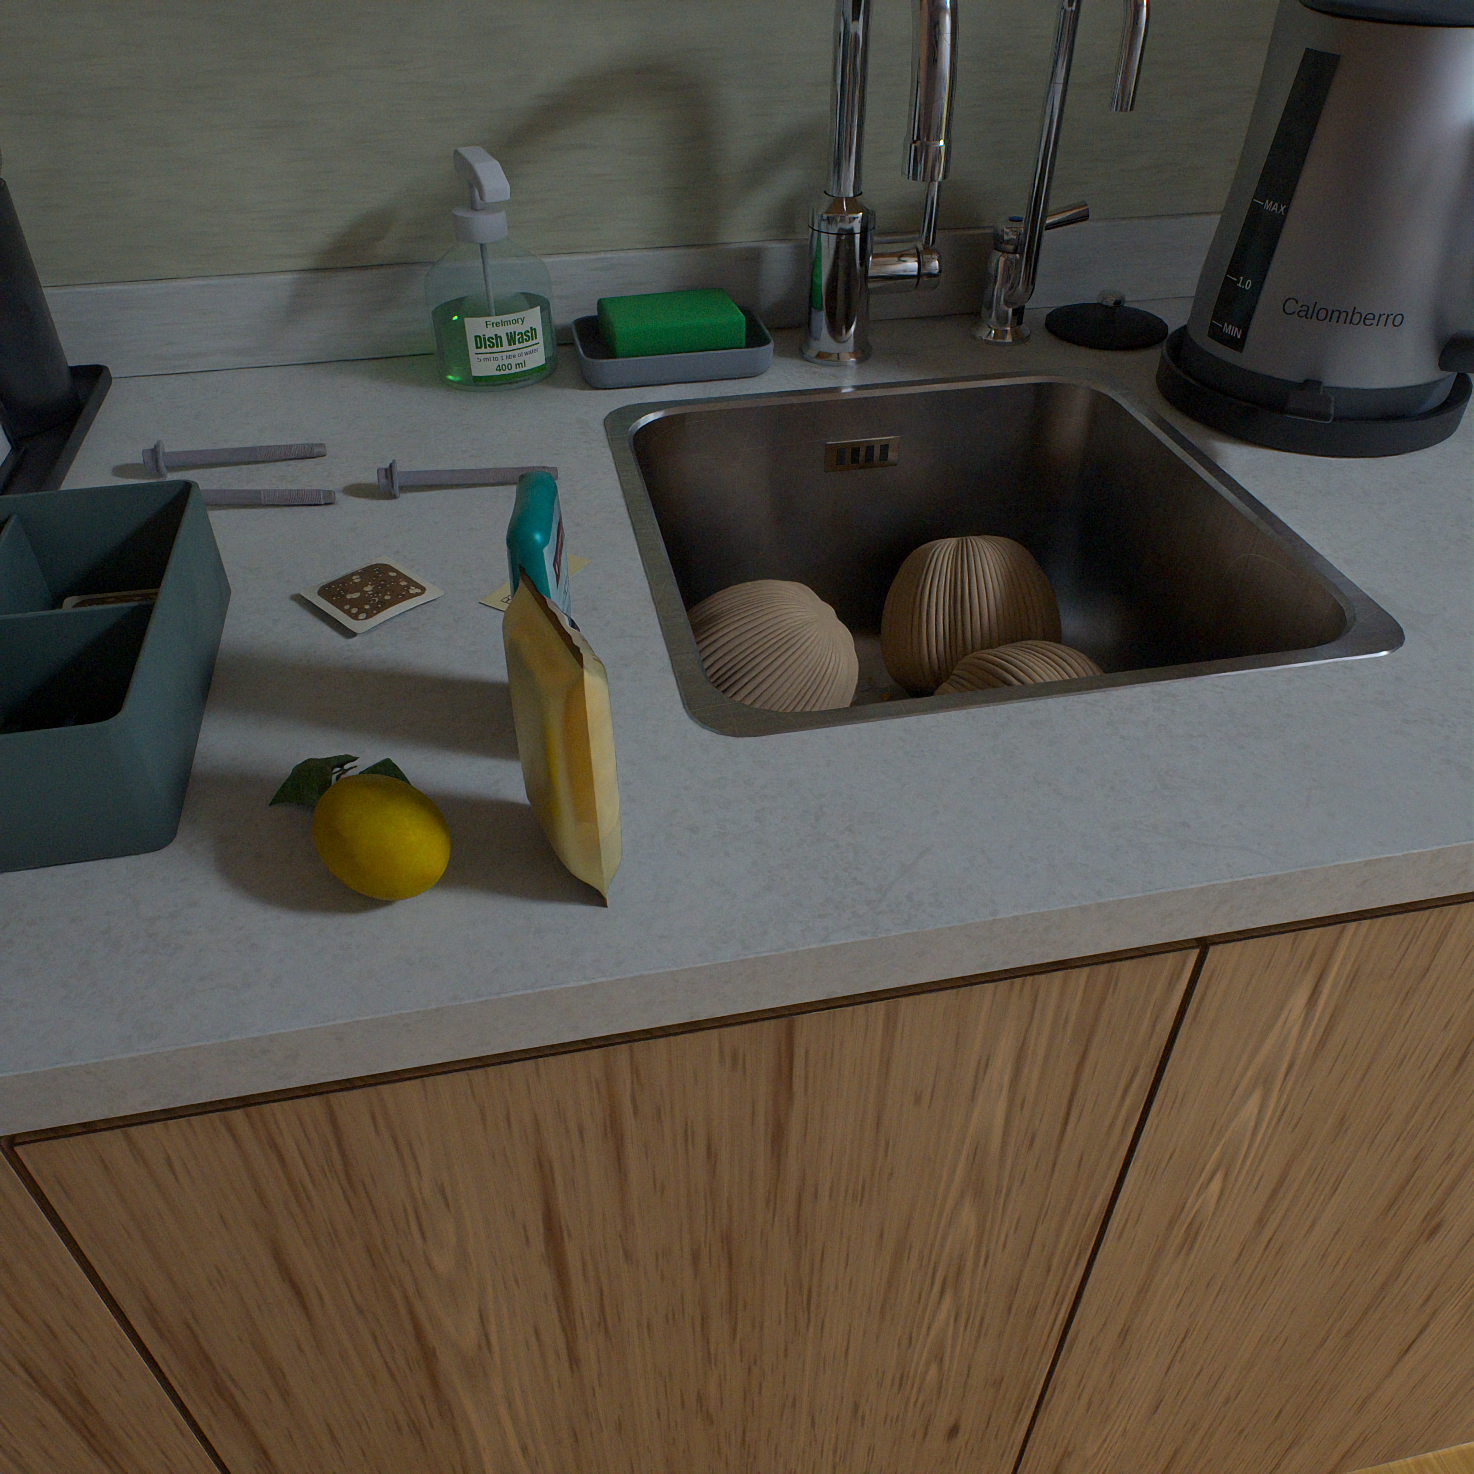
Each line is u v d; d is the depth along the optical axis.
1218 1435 0.863
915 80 0.600
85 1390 0.523
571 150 0.784
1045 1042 0.507
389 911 0.430
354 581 0.591
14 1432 0.533
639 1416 0.651
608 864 0.420
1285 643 0.639
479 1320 0.554
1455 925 0.515
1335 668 0.546
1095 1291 0.670
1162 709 0.522
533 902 0.433
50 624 0.486
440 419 0.756
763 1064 0.476
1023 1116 0.540
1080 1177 0.586
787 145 0.809
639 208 0.814
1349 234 0.657
